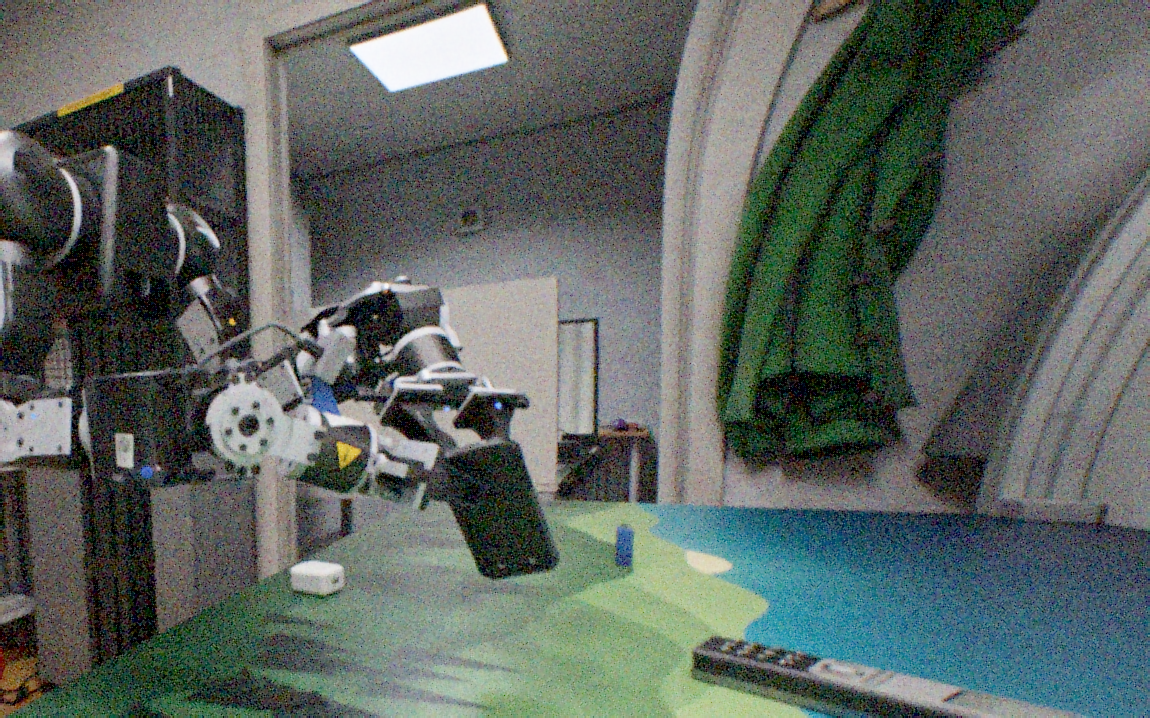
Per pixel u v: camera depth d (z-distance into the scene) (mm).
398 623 650
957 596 676
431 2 1738
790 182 1276
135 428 508
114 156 685
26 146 594
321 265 5018
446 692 495
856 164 1248
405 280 712
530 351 1946
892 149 1232
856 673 438
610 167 3893
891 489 1346
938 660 530
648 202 3810
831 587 691
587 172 3965
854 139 1245
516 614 659
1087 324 988
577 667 523
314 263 5047
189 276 855
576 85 3508
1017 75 1283
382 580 805
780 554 823
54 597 2228
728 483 1461
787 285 1267
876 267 1226
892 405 1229
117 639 790
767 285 1268
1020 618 629
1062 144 1270
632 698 461
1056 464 1005
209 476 520
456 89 3541
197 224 863
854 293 1228
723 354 1366
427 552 938
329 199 4921
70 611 2192
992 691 490
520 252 4250
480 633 612
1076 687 511
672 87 3649
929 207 1292
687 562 807
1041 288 1219
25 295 594
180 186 1773
